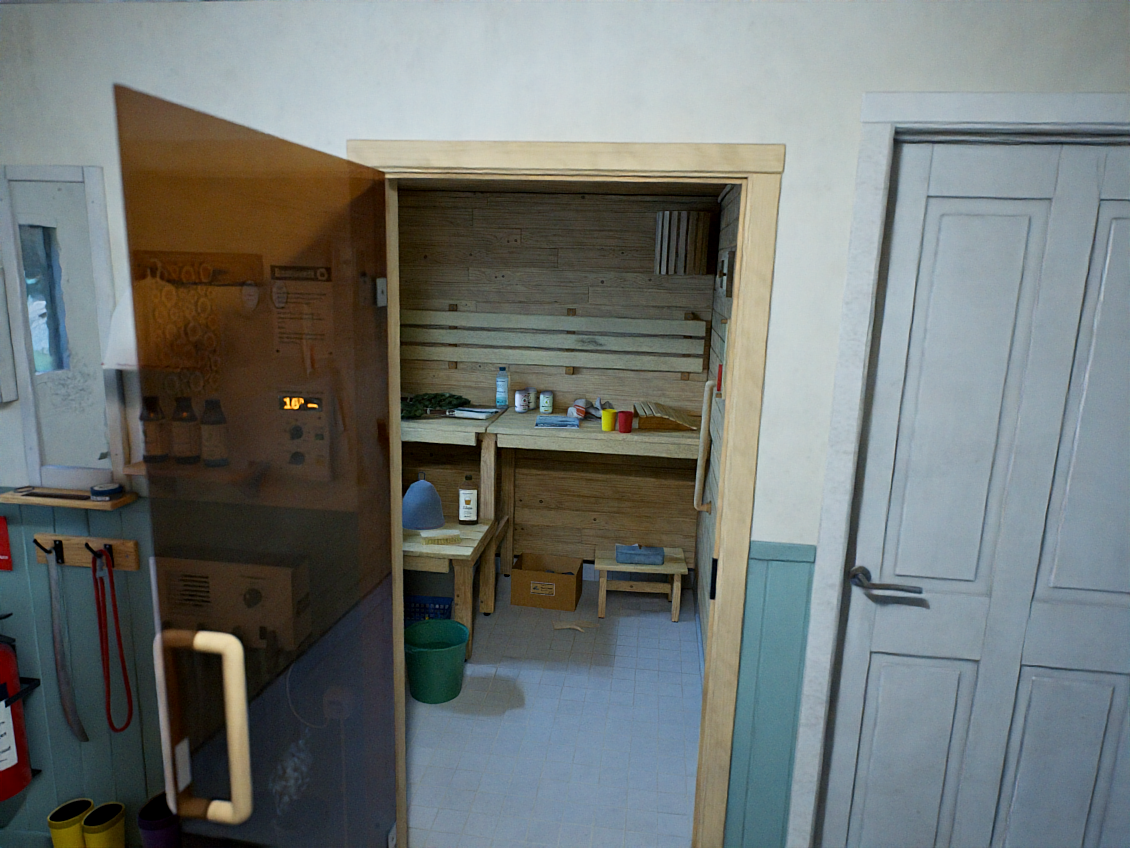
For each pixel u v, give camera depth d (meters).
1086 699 1.791
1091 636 1.756
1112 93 1.450
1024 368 1.666
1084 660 1.769
